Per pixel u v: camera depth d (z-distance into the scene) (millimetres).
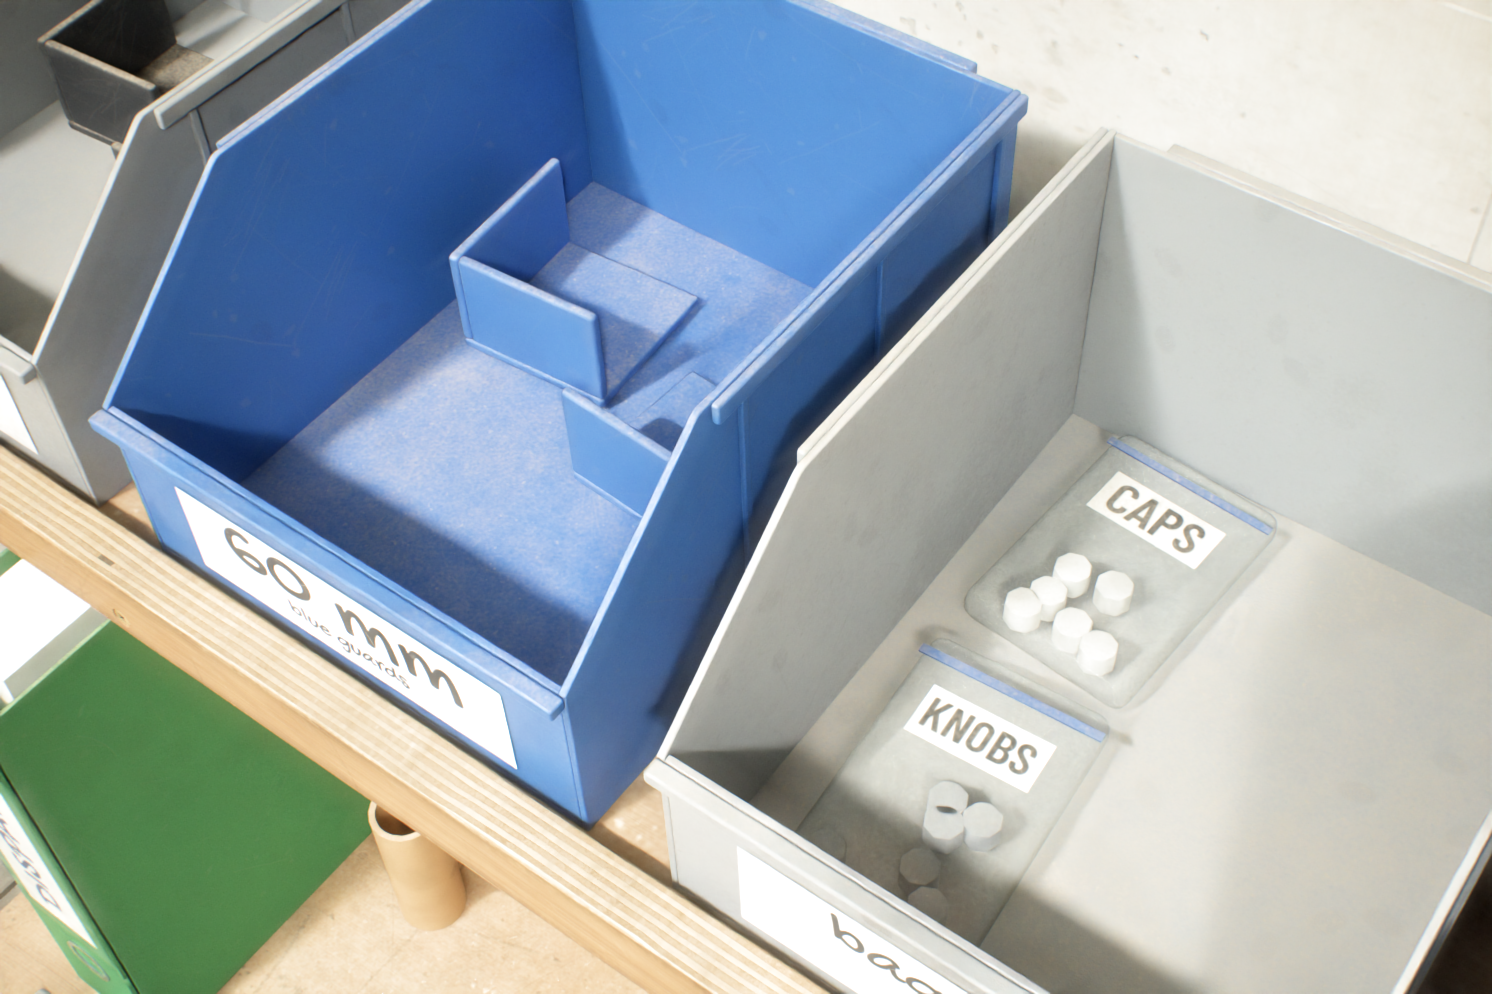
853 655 561
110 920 976
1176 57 638
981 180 565
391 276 642
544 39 654
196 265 562
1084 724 540
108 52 741
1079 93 674
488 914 1125
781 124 631
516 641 581
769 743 534
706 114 651
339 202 603
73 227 709
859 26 582
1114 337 599
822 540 498
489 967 1103
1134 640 574
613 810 544
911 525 552
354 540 608
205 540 578
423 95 614
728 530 526
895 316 557
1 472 617
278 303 600
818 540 496
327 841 1122
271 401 619
